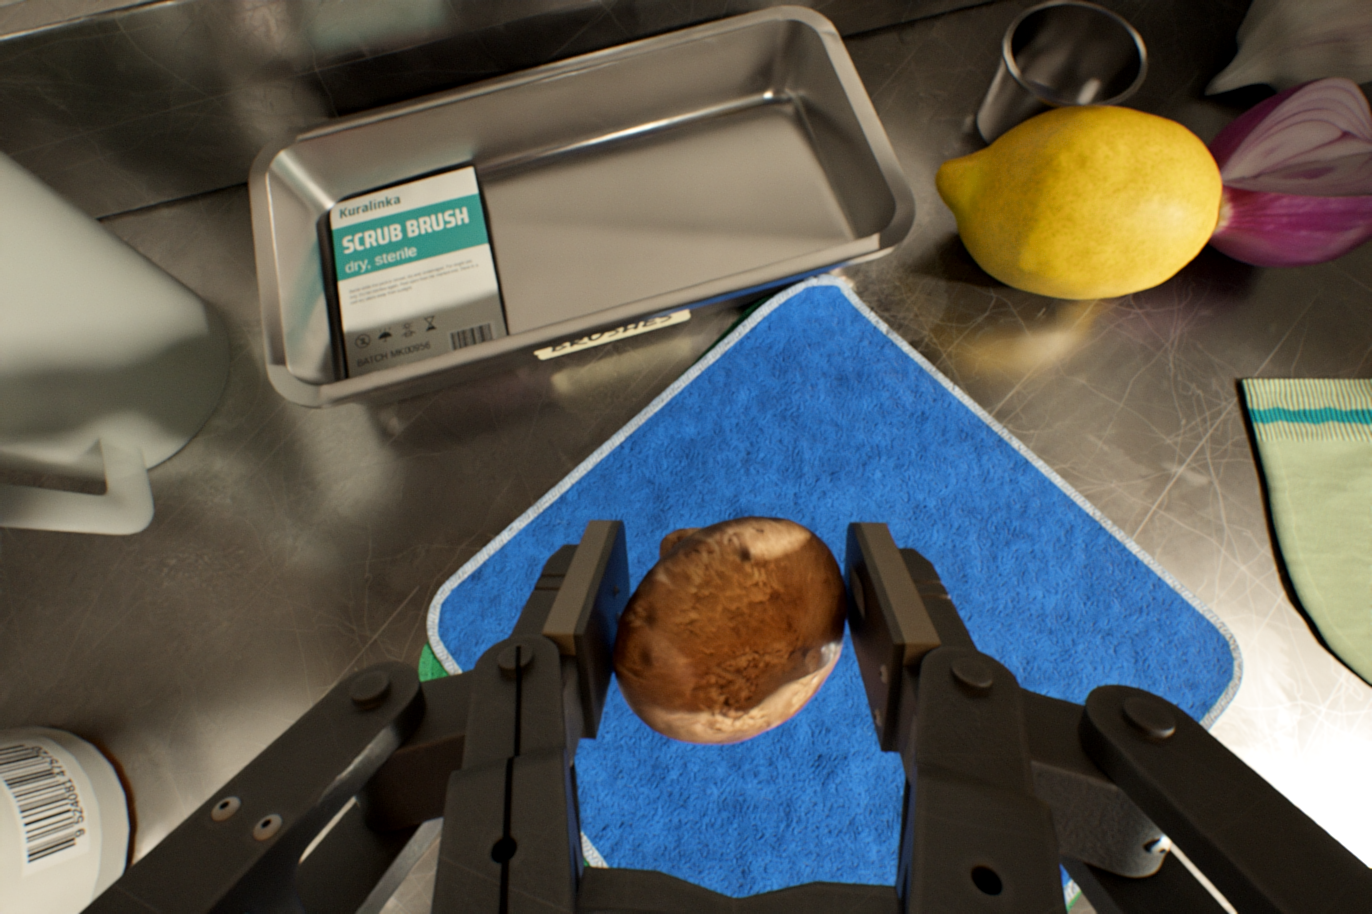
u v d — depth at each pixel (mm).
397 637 244
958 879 52
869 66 316
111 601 252
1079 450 256
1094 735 72
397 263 282
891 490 249
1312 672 229
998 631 232
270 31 244
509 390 273
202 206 307
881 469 251
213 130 277
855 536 115
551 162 304
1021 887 51
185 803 230
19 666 246
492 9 259
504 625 240
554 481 260
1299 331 267
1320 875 56
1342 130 242
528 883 53
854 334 269
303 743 74
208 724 238
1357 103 239
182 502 263
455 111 272
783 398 262
